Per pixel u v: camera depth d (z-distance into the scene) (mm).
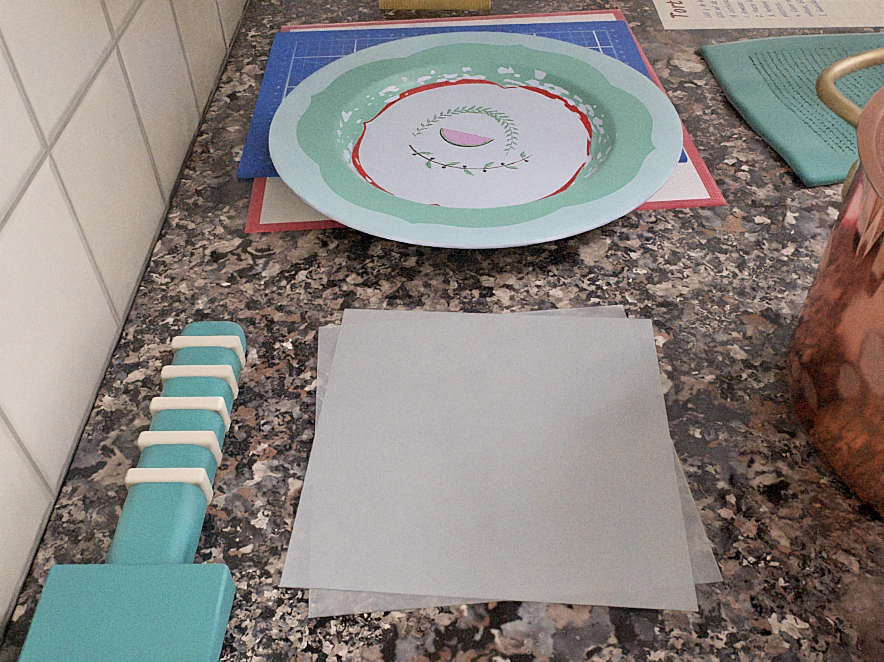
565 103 577
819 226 486
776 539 335
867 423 325
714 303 439
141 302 451
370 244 484
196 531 331
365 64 597
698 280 453
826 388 346
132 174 456
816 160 527
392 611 317
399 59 604
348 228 496
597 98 560
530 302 444
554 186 504
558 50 605
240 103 612
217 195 525
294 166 499
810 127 558
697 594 319
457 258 472
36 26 351
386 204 472
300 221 502
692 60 644
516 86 597
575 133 549
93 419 391
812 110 576
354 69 592
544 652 304
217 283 461
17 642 311
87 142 399
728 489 353
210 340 395
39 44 354
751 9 710
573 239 483
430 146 542
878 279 303
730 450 368
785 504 347
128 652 288
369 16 719
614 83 568
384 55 607
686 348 415
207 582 305
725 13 705
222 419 370
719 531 339
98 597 302
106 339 416
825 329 345
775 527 339
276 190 527
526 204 471
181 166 543
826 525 339
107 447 378
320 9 733
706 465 363
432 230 449
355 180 493
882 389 312
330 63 596
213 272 469
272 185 531
